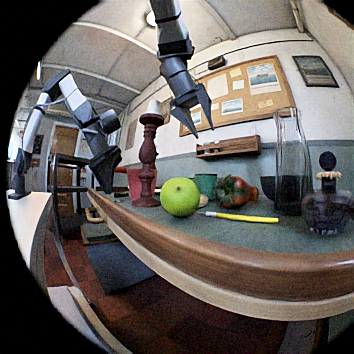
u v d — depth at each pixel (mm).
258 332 259
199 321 387
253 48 689
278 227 147
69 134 1569
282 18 371
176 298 574
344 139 414
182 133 974
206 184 419
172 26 125
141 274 678
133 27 460
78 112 200
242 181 274
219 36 782
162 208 270
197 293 62
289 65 556
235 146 746
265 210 255
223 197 287
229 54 808
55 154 632
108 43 513
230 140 765
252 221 181
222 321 388
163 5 62
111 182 309
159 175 1127
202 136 894
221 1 315
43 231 62
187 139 968
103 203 181
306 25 296
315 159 517
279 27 506
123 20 303
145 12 318
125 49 713
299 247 87
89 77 872
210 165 845
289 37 499
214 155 735
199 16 510
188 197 183
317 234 102
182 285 69
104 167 260
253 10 378
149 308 423
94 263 411
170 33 143
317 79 458
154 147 302
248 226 163
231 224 175
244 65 724
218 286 55
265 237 122
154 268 87
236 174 748
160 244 80
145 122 294
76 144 1766
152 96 1371
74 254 588
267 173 654
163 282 727
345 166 416
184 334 271
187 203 182
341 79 354
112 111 289
